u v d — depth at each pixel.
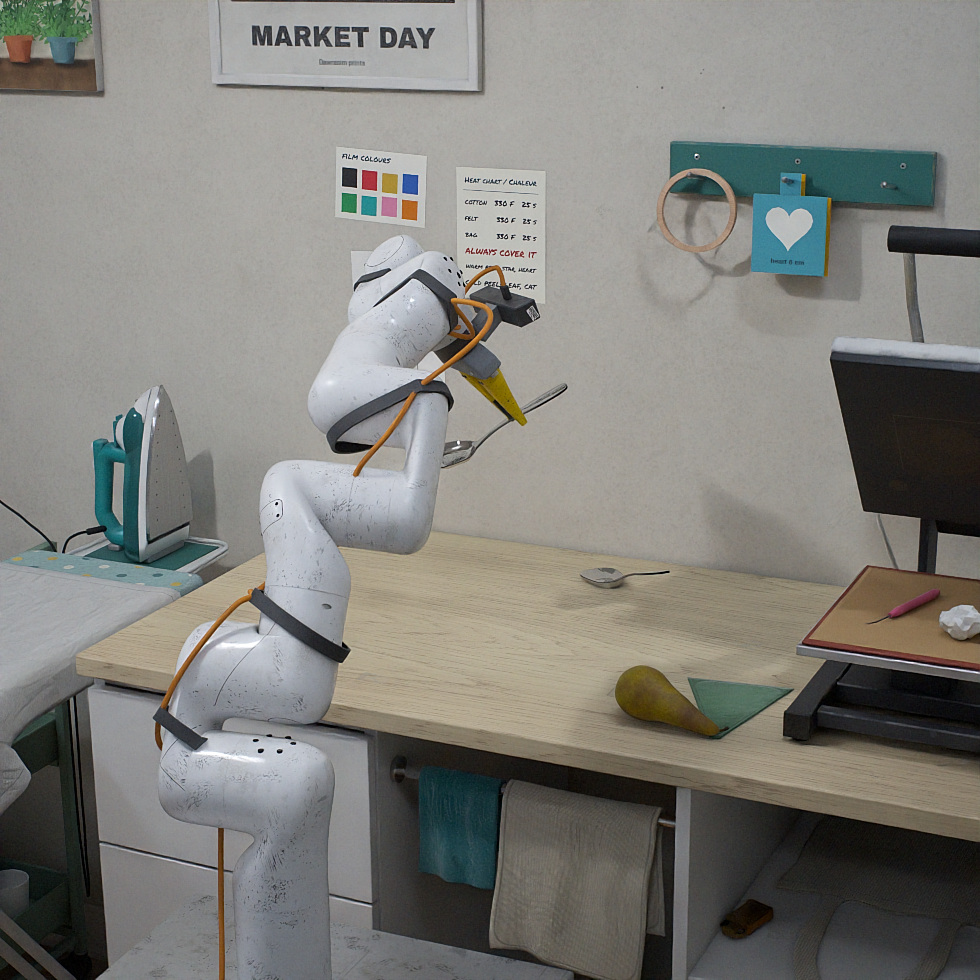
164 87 2.912
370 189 2.805
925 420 2.128
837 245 2.529
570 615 2.543
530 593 2.629
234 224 2.922
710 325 2.635
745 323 2.613
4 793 2.400
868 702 2.204
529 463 2.812
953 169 2.439
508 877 2.296
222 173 2.908
